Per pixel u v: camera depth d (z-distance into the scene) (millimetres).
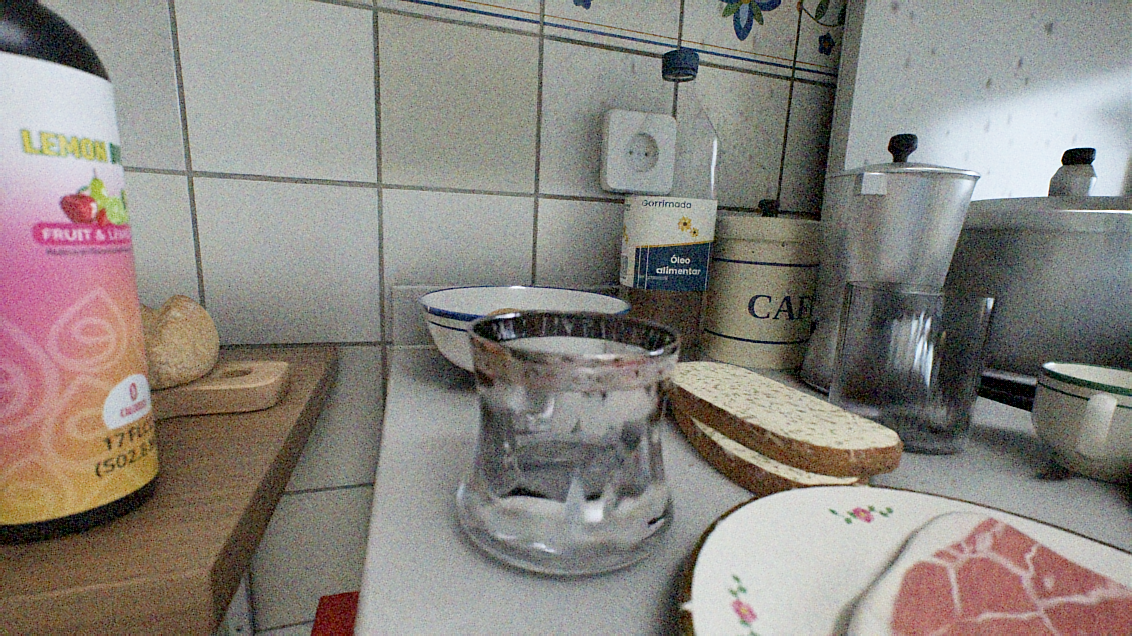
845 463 227
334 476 498
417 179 468
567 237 523
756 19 540
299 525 496
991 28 604
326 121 435
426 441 278
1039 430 287
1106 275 403
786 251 443
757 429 250
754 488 238
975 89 614
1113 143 711
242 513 205
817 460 229
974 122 623
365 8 428
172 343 281
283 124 425
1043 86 648
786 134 581
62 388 176
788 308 454
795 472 232
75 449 181
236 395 301
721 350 482
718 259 480
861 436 242
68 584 162
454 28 451
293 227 443
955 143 620
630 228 451
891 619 141
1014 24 614
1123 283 399
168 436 268
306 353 440
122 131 394
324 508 501
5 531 177
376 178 457
